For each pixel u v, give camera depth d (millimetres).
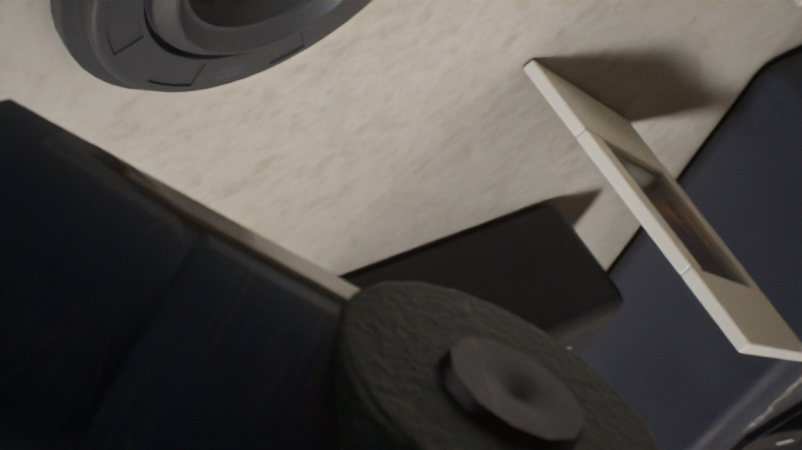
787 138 275
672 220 224
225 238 54
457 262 251
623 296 330
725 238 298
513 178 250
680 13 233
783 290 290
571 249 264
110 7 134
